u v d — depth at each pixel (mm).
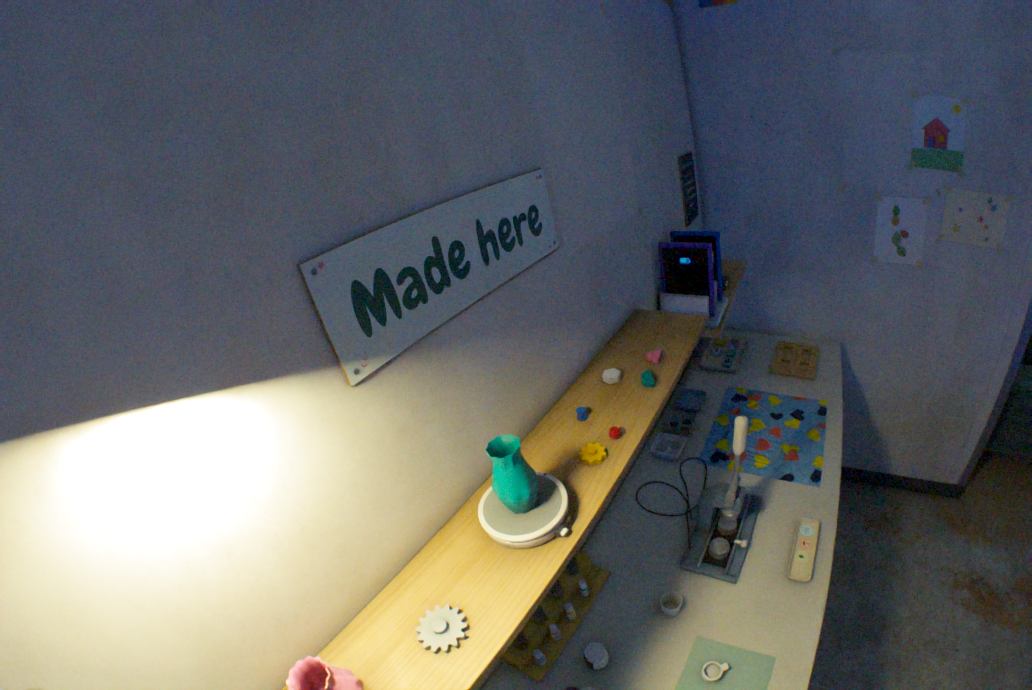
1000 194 934
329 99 412
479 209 631
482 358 689
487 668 431
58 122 201
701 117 1538
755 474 1154
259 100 348
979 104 847
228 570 371
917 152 1085
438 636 466
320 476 469
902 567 1369
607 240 1005
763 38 1219
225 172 339
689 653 760
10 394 200
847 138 1233
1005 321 1095
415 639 474
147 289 296
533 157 733
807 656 656
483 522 603
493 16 595
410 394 575
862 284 1465
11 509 195
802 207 1482
